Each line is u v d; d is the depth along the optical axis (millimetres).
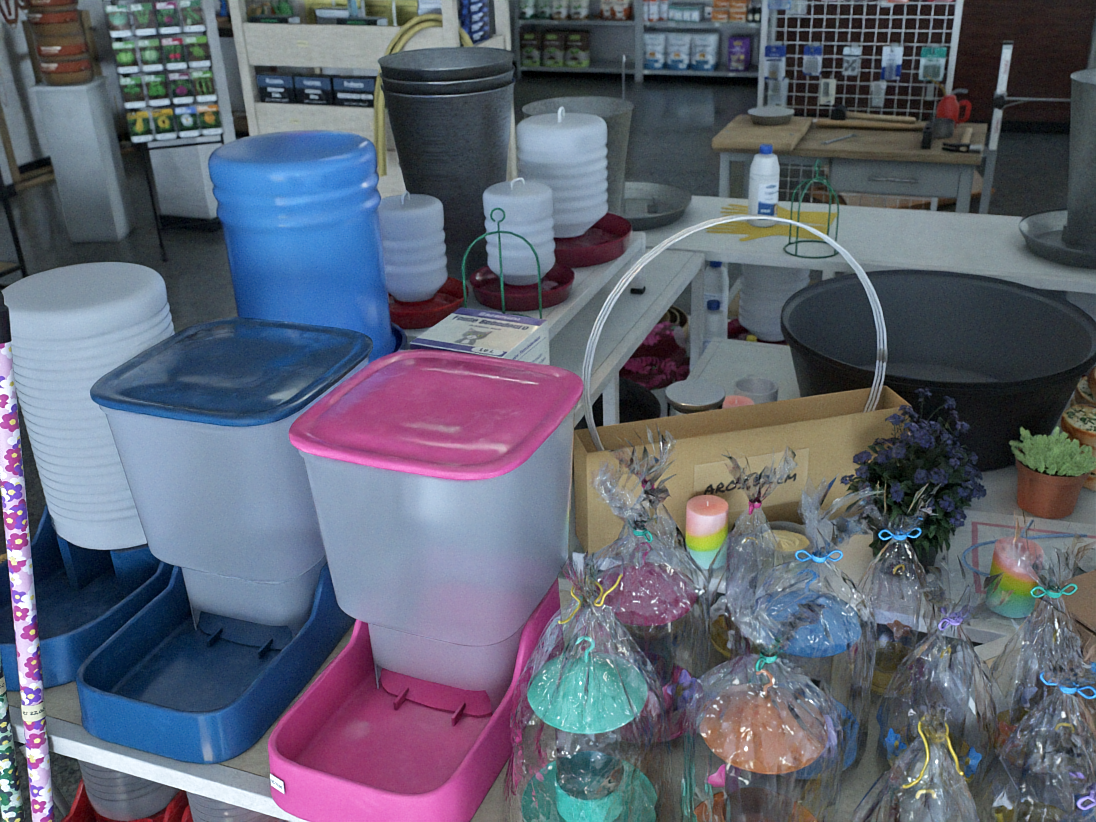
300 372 1223
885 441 1777
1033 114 7461
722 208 2918
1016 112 7493
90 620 1389
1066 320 2195
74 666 1288
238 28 5070
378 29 4829
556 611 1266
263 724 1200
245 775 1150
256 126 5257
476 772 1088
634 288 2369
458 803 1061
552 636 1258
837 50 7741
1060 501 1878
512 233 1799
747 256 2588
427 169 1984
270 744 1101
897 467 1706
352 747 1172
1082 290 2353
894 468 1736
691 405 1997
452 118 1925
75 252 5917
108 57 8018
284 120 5196
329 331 1330
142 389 1197
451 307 1894
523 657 1176
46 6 5547
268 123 5235
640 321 2232
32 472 3748
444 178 1985
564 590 1419
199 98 5580
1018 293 2302
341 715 1216
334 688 1212
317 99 5119
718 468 1814
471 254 2073
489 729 1109
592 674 994
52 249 5977
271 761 1094
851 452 1865
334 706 1215
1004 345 2332
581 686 989
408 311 1910
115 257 5819
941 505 1659
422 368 1221
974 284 2362
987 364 2363
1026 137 7461
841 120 4193
